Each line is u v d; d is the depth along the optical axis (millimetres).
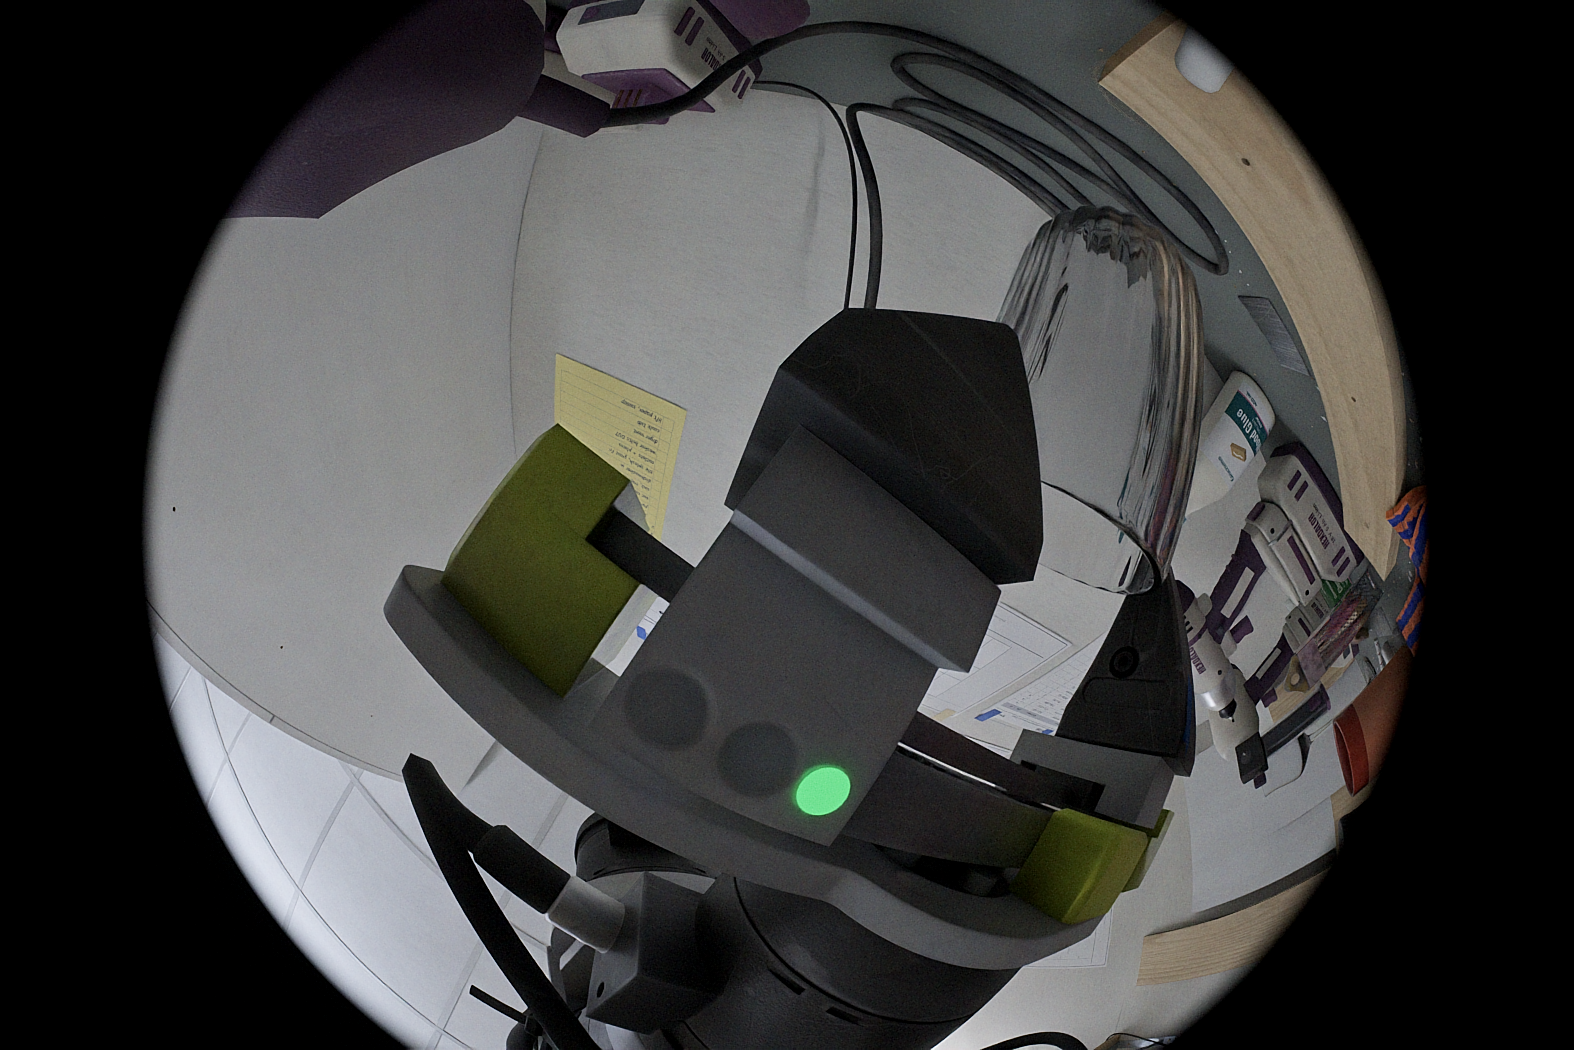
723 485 423
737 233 254
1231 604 151
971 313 242
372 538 269
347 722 222
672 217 254
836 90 133
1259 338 68
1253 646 257
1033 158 111
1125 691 52
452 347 293
